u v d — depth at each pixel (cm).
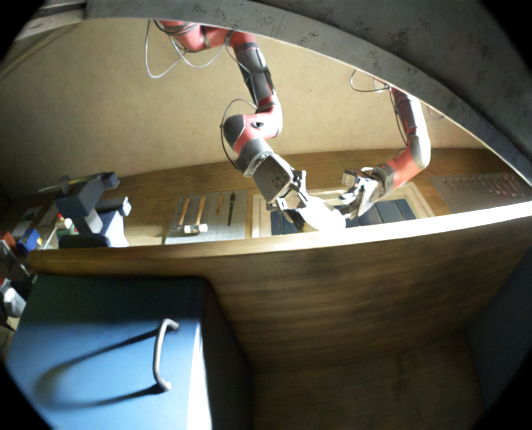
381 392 77.2
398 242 43.9
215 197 174.3
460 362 75.9
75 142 190.3
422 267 49.5
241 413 58.6
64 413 26.0
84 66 148.6
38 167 202.3
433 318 69.0
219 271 47.8
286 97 177.8
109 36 137.3
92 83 159.0
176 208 170.6
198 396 33.7
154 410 29.4
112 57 148.5
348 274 49.3
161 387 31.7
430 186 161.8
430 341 85.4
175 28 56.9
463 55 24.4
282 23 21.8
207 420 34.4
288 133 196.2
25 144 183.3
